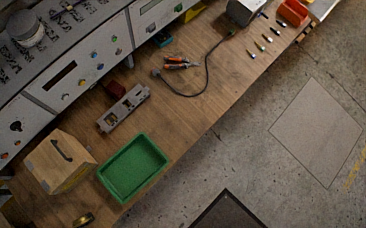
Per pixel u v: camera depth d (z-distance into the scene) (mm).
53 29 644
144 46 1152
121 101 1037
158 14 872
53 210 909
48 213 903
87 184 954
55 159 780
